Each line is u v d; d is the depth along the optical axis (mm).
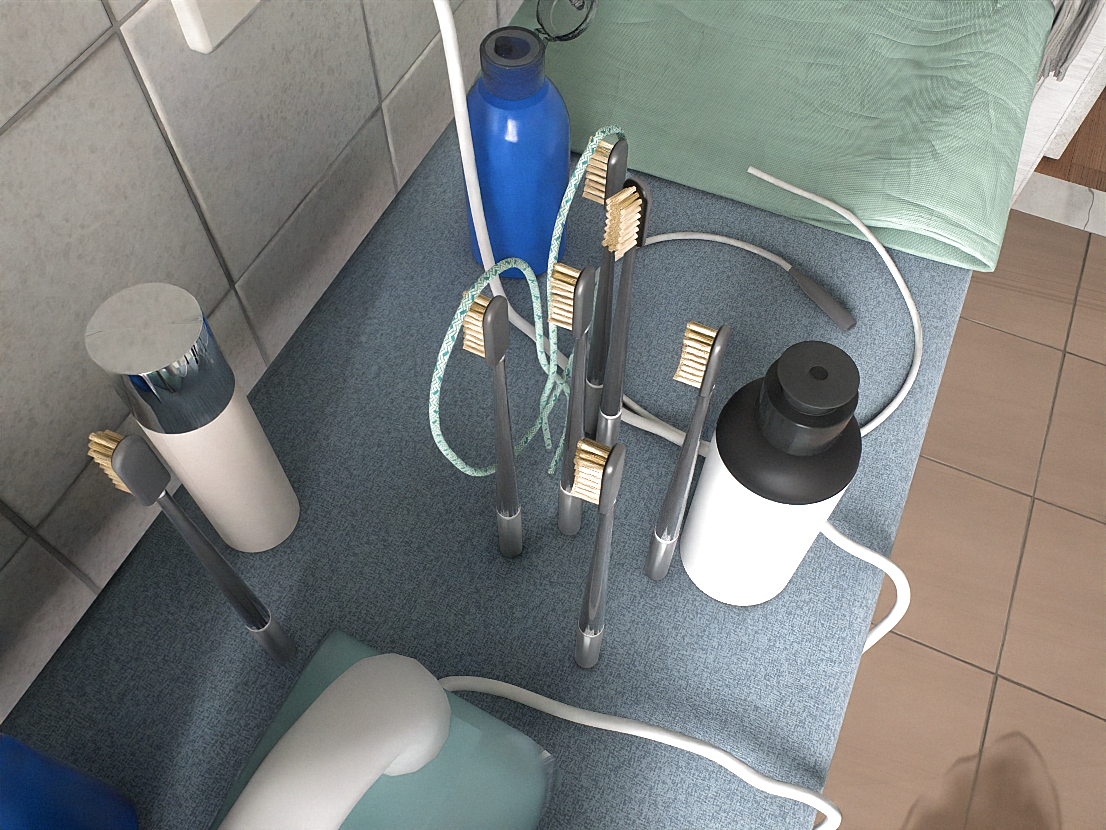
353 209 570
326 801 261
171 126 398
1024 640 1334
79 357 397
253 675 420
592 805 393
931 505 1442
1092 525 1427
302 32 458
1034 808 1219
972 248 534
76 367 398
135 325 327
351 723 276
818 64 628
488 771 331
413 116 598
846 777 1236
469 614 435
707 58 631
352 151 544
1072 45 1426
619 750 404
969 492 1454
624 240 327
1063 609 1358
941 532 1419
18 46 317
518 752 338
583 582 444
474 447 481
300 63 466
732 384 502
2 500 388
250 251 485
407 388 499
